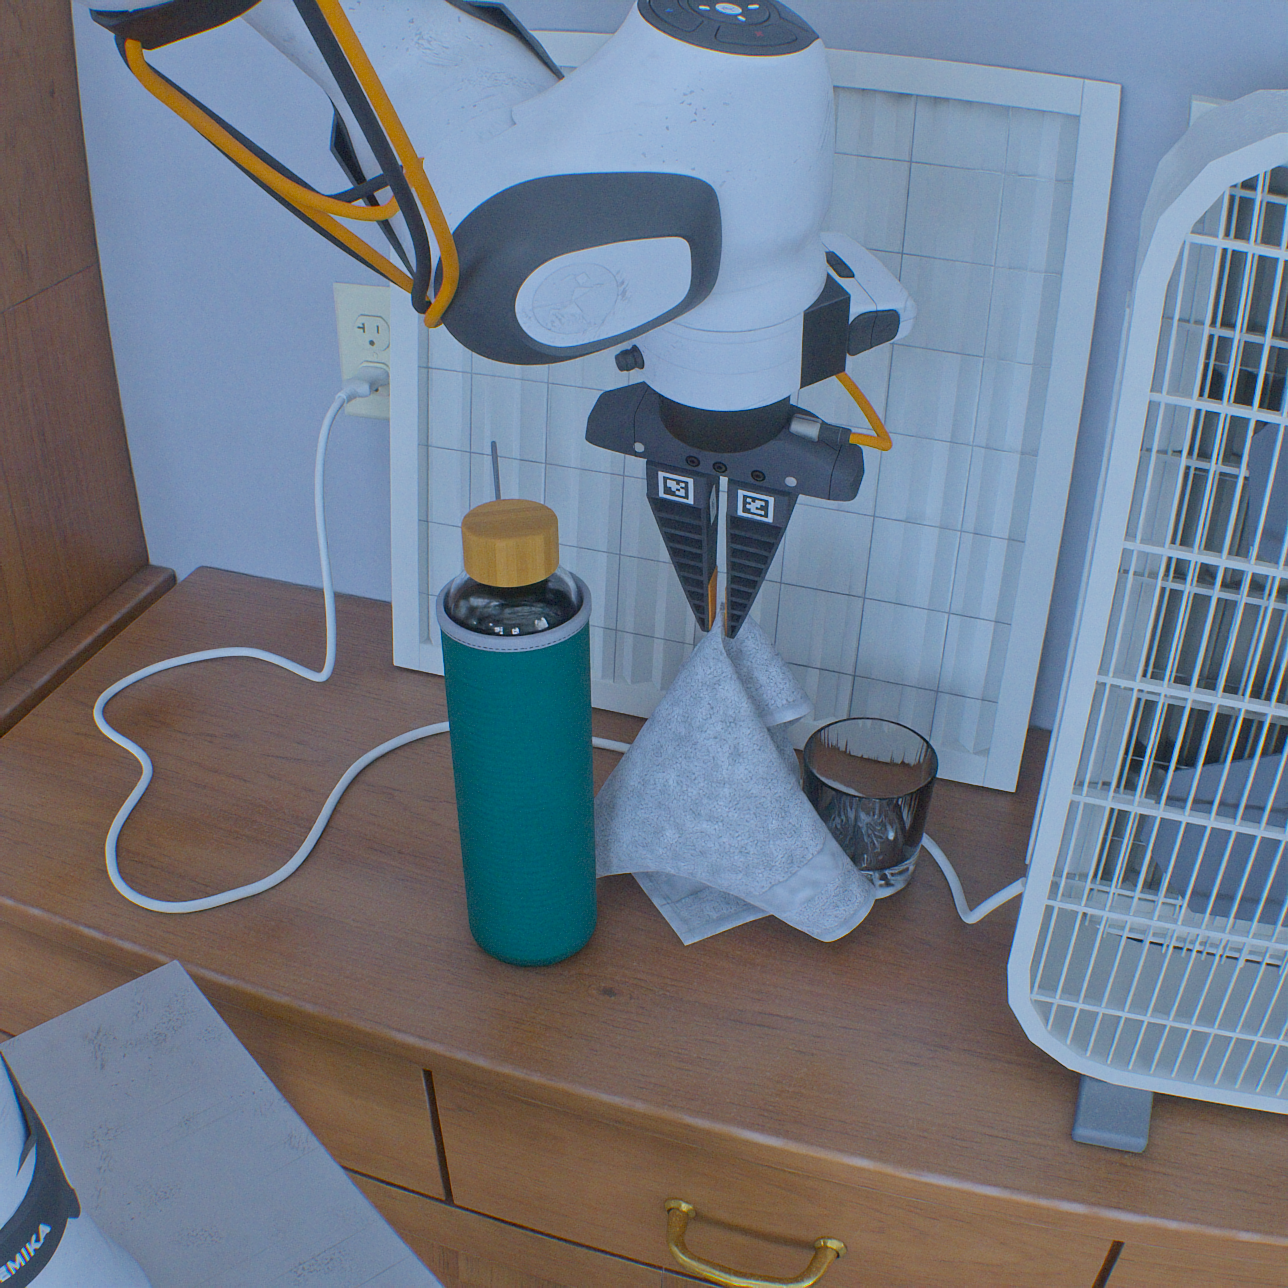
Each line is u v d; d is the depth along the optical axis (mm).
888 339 640
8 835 942
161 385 1181
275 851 939
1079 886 833
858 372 924
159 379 1178
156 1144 678
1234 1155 717
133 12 405
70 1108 693
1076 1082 770
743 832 826
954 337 897
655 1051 797
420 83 541
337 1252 630
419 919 887
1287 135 478
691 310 575
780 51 491
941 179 854
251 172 478
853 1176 735
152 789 992
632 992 836
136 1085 711
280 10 498
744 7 508
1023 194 845
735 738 808
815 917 848
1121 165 835
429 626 1121
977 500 926
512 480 1049
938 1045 799
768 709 829
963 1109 757
